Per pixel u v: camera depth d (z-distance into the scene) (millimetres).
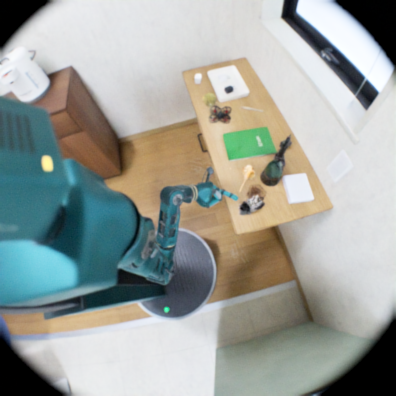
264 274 1368
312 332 992
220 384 719
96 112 1484
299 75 755
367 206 594
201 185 743
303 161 860
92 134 1322
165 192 676
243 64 1156
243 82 1056
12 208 152
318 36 725
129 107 1646
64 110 1047
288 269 1361
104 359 1249
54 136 196
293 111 877
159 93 1597
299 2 752
